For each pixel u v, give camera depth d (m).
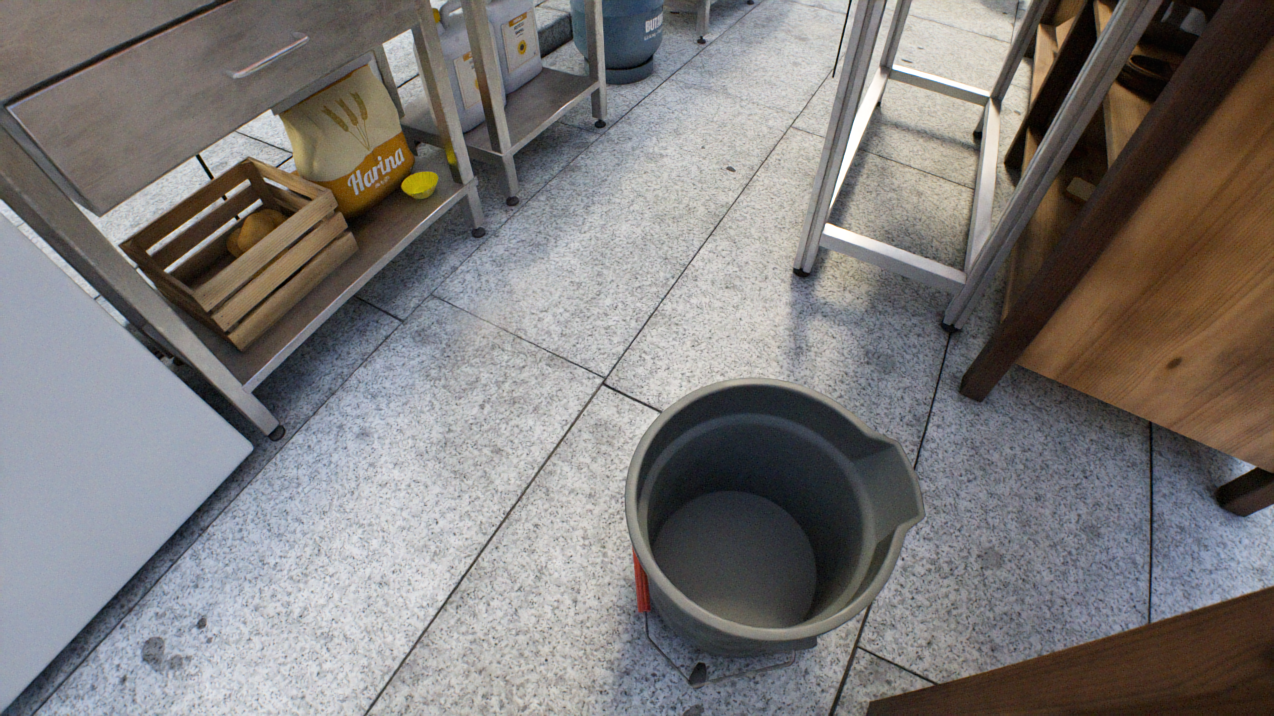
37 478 0.625
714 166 1.510
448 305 1.207
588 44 1.423
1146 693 0.287
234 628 0.798
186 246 0.992
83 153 0.553
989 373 0.999
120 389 0.688
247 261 0.867
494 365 1.113
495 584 0.859
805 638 0.541
